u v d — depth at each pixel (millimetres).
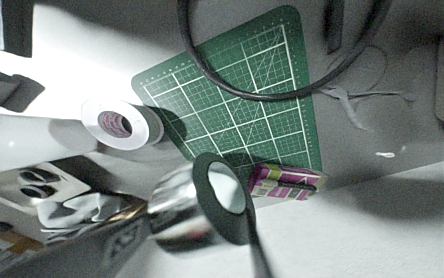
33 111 146
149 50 112
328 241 134
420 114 129
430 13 93
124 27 105
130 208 236
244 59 110
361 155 156
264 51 106
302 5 94
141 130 120
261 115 134
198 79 119
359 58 108
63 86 131
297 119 134
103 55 115
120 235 51
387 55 106
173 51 111
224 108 132
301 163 163
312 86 108
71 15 102
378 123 135
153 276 188
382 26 98
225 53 108
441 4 90
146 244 271
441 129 136
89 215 170
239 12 97
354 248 119
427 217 117
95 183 205
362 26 98
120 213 232
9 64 122
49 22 105
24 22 106
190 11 98
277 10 94
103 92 132
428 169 158
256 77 116
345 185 183
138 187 205
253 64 111
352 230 133
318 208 174
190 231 54
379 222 130
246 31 100
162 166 180
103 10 100
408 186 150
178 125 144
